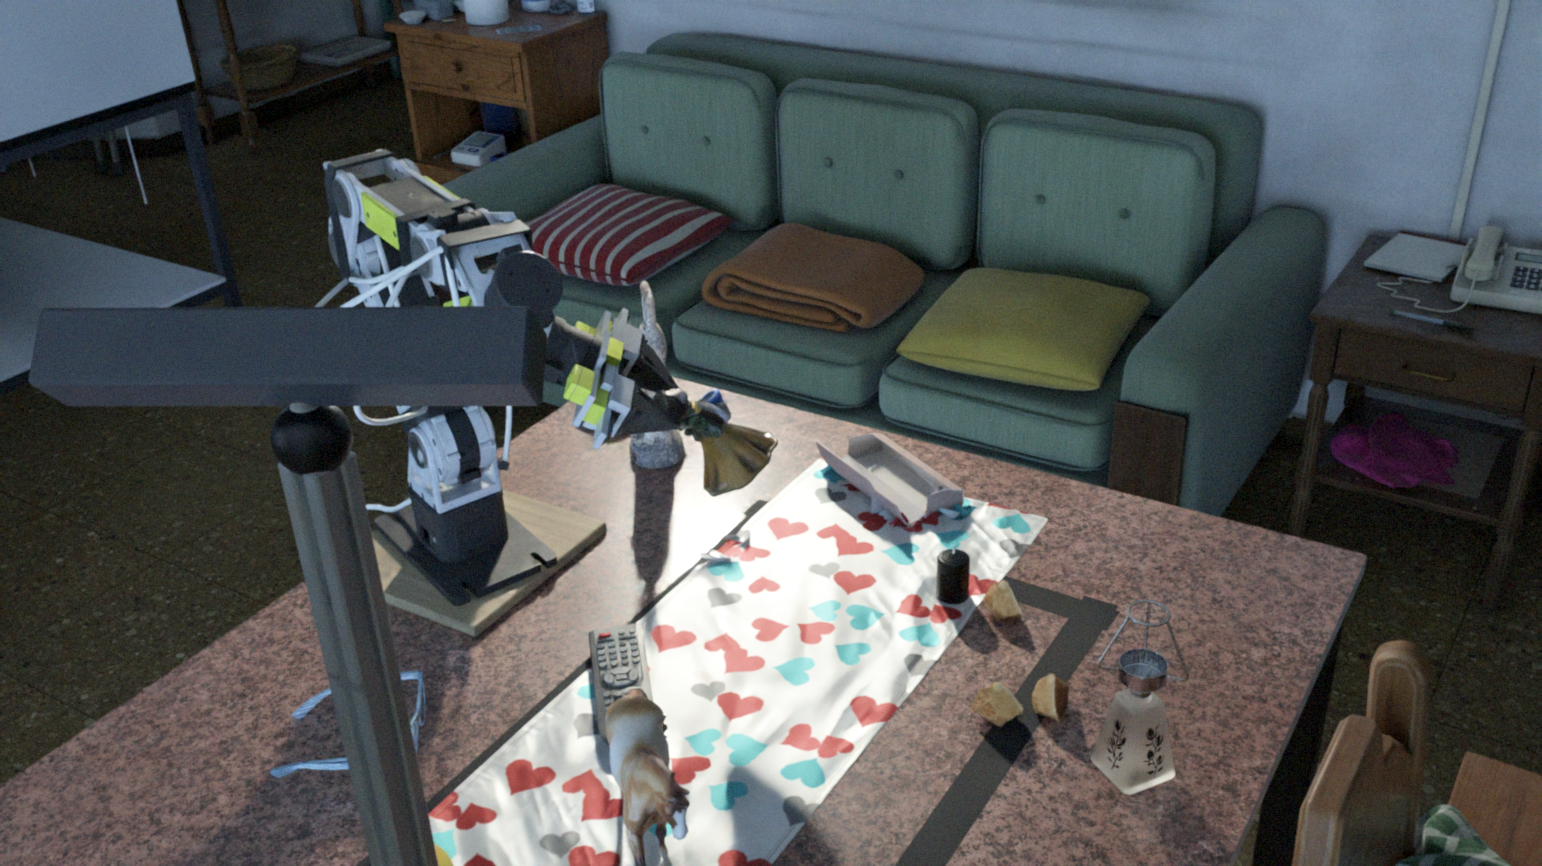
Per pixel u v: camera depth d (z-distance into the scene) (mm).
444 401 512
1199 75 3196
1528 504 3120
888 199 3279
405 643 1558
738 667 1501
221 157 5522
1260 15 3074
